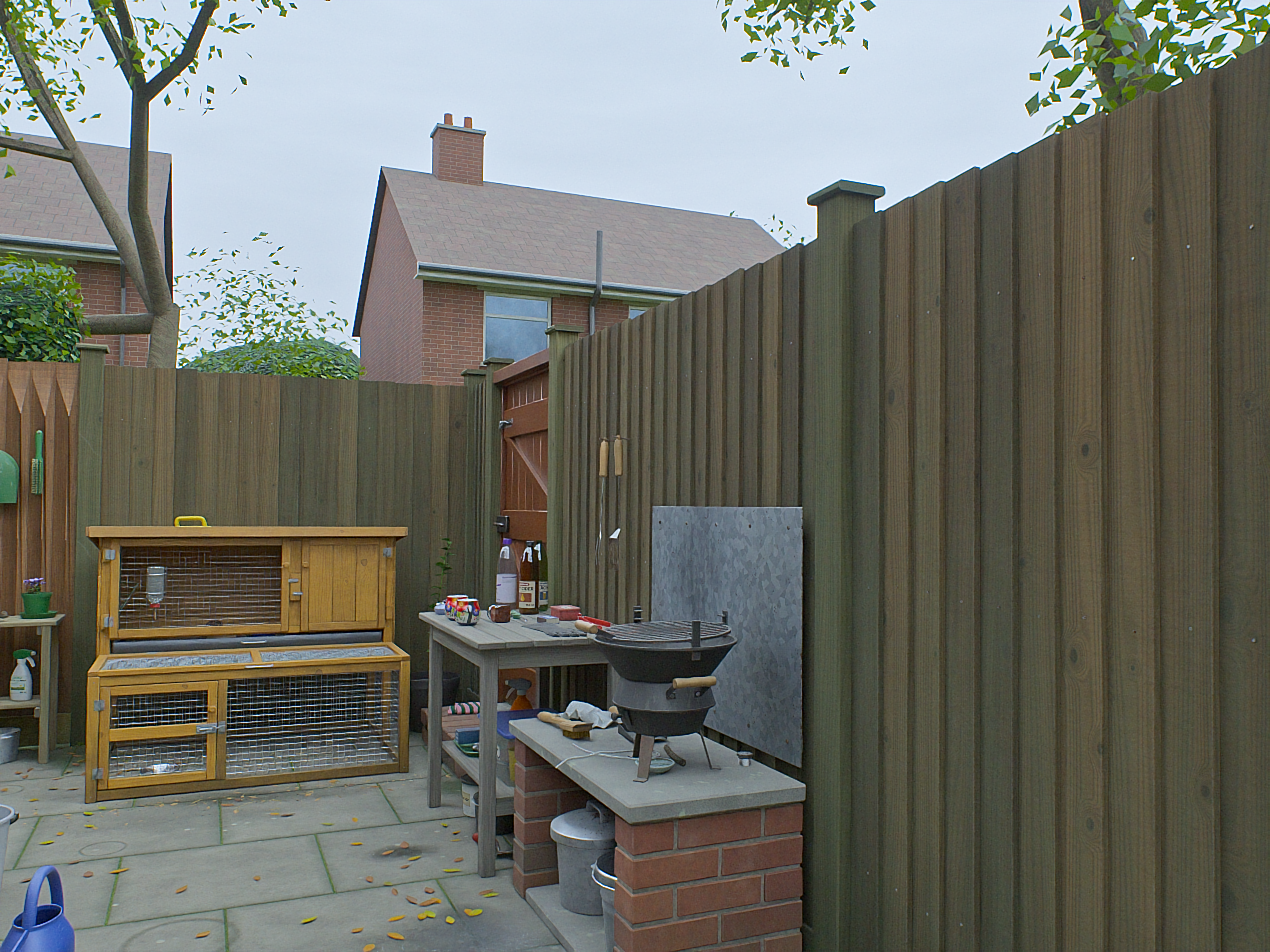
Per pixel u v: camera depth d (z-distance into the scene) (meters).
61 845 3.289
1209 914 1.417
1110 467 1.601
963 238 1.912
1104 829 1.589
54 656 4.556
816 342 2.326
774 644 2.464
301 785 4.011
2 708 4.284
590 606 3.716
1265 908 1.345
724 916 2.239
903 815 2.036
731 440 2.745
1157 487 1.518
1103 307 1.612
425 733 4.717
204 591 4.780
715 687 2.741
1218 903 1.413
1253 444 1.376
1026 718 1.750
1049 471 1.702
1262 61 1.372
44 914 2.314
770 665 2.479
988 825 1.828
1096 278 1.620
